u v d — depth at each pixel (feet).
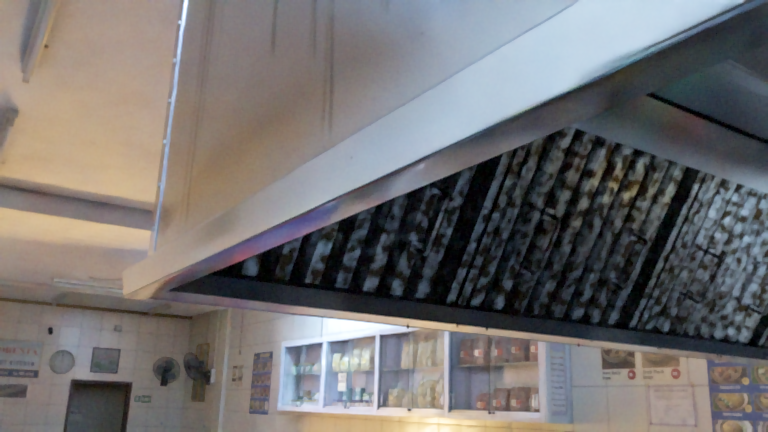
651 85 0.856
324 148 1.630
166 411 38.617
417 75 1.335
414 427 20.725
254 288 2.838
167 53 9.925
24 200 16.661
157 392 38.562
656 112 3.532
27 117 12.375
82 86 11.069
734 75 3.845
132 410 37.669
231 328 34.798
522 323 3.602
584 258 3.708
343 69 1.610
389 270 3.211
